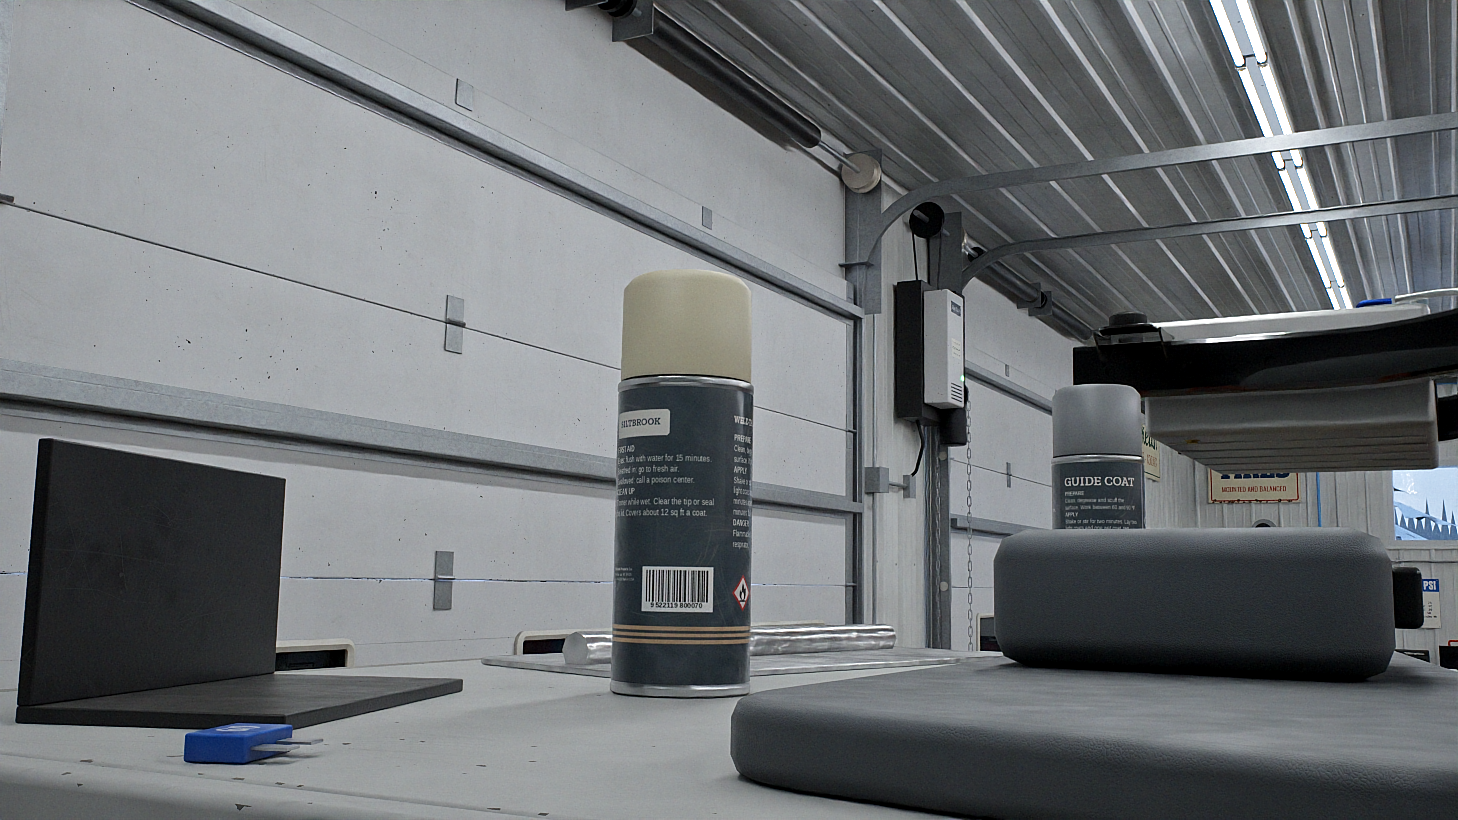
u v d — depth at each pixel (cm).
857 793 32.2
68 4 230.6
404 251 303.0
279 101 272.1
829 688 39.4
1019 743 29.4
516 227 340.6
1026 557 51.3
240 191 262.0
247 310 262.1
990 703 35.1
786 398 476.6
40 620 47.1
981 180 518.5
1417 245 699.4
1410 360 195.5
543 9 365.4
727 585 62.1
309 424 267.7
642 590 61.8
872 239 537.4
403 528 298.3
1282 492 1157.4
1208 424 218.6
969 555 599.6
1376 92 486.7
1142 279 777.4
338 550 280.5
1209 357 209.2
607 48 393.3
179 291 248.1
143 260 241.5
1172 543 48.6
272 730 38.8
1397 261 733.6
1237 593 47.0
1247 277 775.8
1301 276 772.0
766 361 463.8
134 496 52.8
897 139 545.8
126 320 237.8
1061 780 28.5
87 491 49.8
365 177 293.0
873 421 561.9
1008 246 620.9
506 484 331.9
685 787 34.4
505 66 349.0
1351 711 34.4
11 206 219.6
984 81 481.9
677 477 62.0
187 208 250.6
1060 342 850.2
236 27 257.7
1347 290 786.5
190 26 252.8
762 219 479.1
